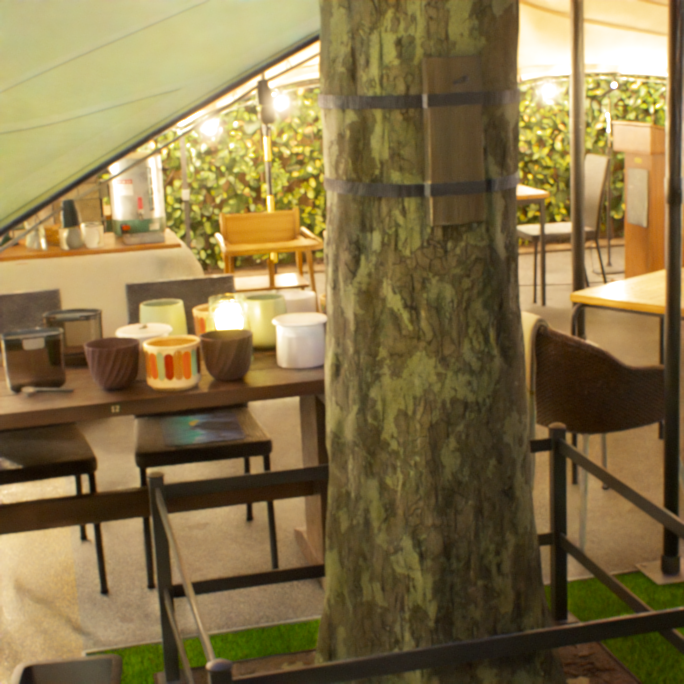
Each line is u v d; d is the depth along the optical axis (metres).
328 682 2.350
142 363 3.743
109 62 3.173
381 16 2.440
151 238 5.651
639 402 4.188
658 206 8.451
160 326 3.820
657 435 5.502
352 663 2.354
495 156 2.543
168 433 4.248
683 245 8.552
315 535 4.149
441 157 2.457
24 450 4.145
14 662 3.688
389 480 2.649
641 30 9.495
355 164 2.551
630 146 8.545
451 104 2.438
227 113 9.809
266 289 6.292
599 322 7.770
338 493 2.783
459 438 2.620
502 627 2.749
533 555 2.788
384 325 2.584
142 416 4.477
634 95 10.847
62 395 3.621
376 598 2.730
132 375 3.641
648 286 4.901
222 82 3.011
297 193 9.952
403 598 2.681
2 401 3.587
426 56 2.442
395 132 2.479
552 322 7.834
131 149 2.833
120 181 5.791
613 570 4.122
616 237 10.890
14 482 3.974
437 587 2.659
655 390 4.200
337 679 2.353
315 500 4.090
